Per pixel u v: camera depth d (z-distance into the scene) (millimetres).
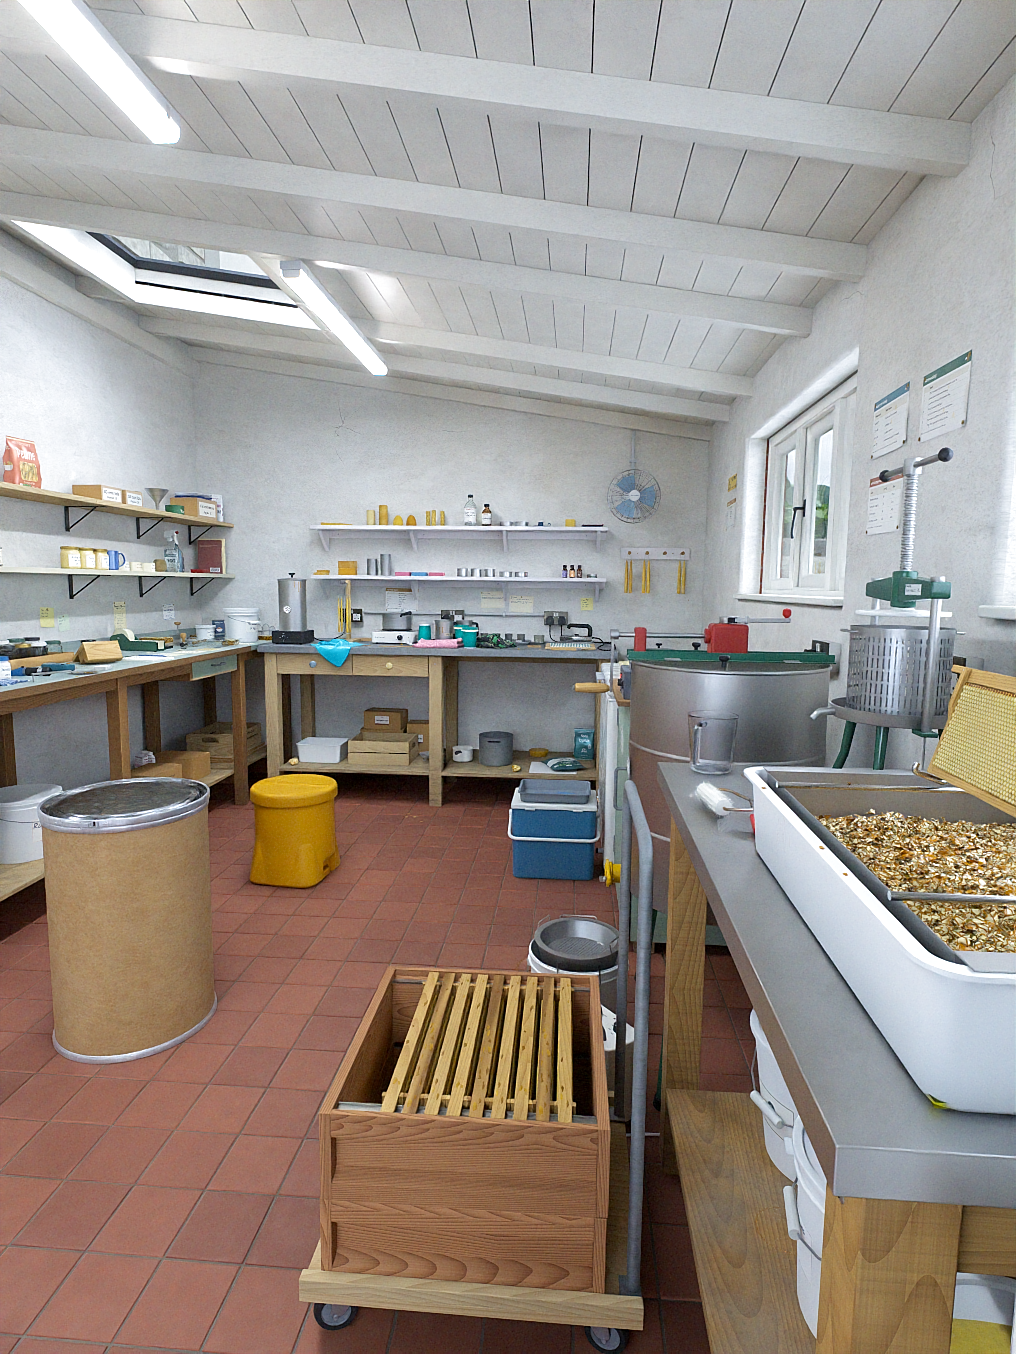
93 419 3715
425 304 3143
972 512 1479
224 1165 1605
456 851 3511
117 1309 1285
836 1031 629
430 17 1480
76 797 2062
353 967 2440
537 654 4042
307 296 2764
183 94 1893
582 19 1418
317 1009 2196
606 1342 1216
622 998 1560
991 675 875
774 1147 1352
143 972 1948
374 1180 1192
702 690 1745
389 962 2475
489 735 4500
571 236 2133
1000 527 1393
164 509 4373
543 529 4409
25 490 2947
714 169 1829
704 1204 1276
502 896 3009
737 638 1917
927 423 1673
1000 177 1407
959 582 1523
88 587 3702
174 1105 1787
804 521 3010
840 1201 565
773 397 3020
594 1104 1282
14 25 1639
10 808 2729
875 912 595
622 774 2717
